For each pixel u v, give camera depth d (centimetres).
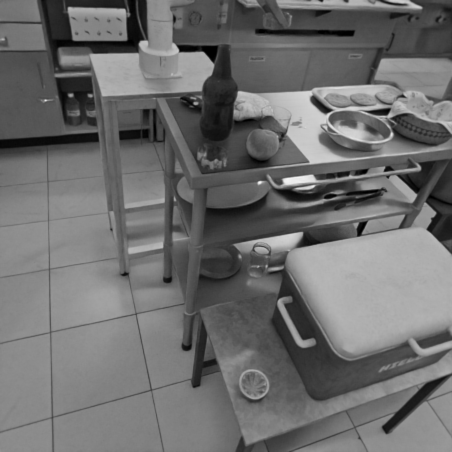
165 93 123.1
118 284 170.2
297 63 254.8
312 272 89.9
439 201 149.3
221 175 93.9
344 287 87.6
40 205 201.8
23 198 204.3
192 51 234.8
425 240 102.9
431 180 129.6
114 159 133.2
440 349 80.4
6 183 211.6
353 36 254.2
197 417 132.9
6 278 166.0
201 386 141.0
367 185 145.7
